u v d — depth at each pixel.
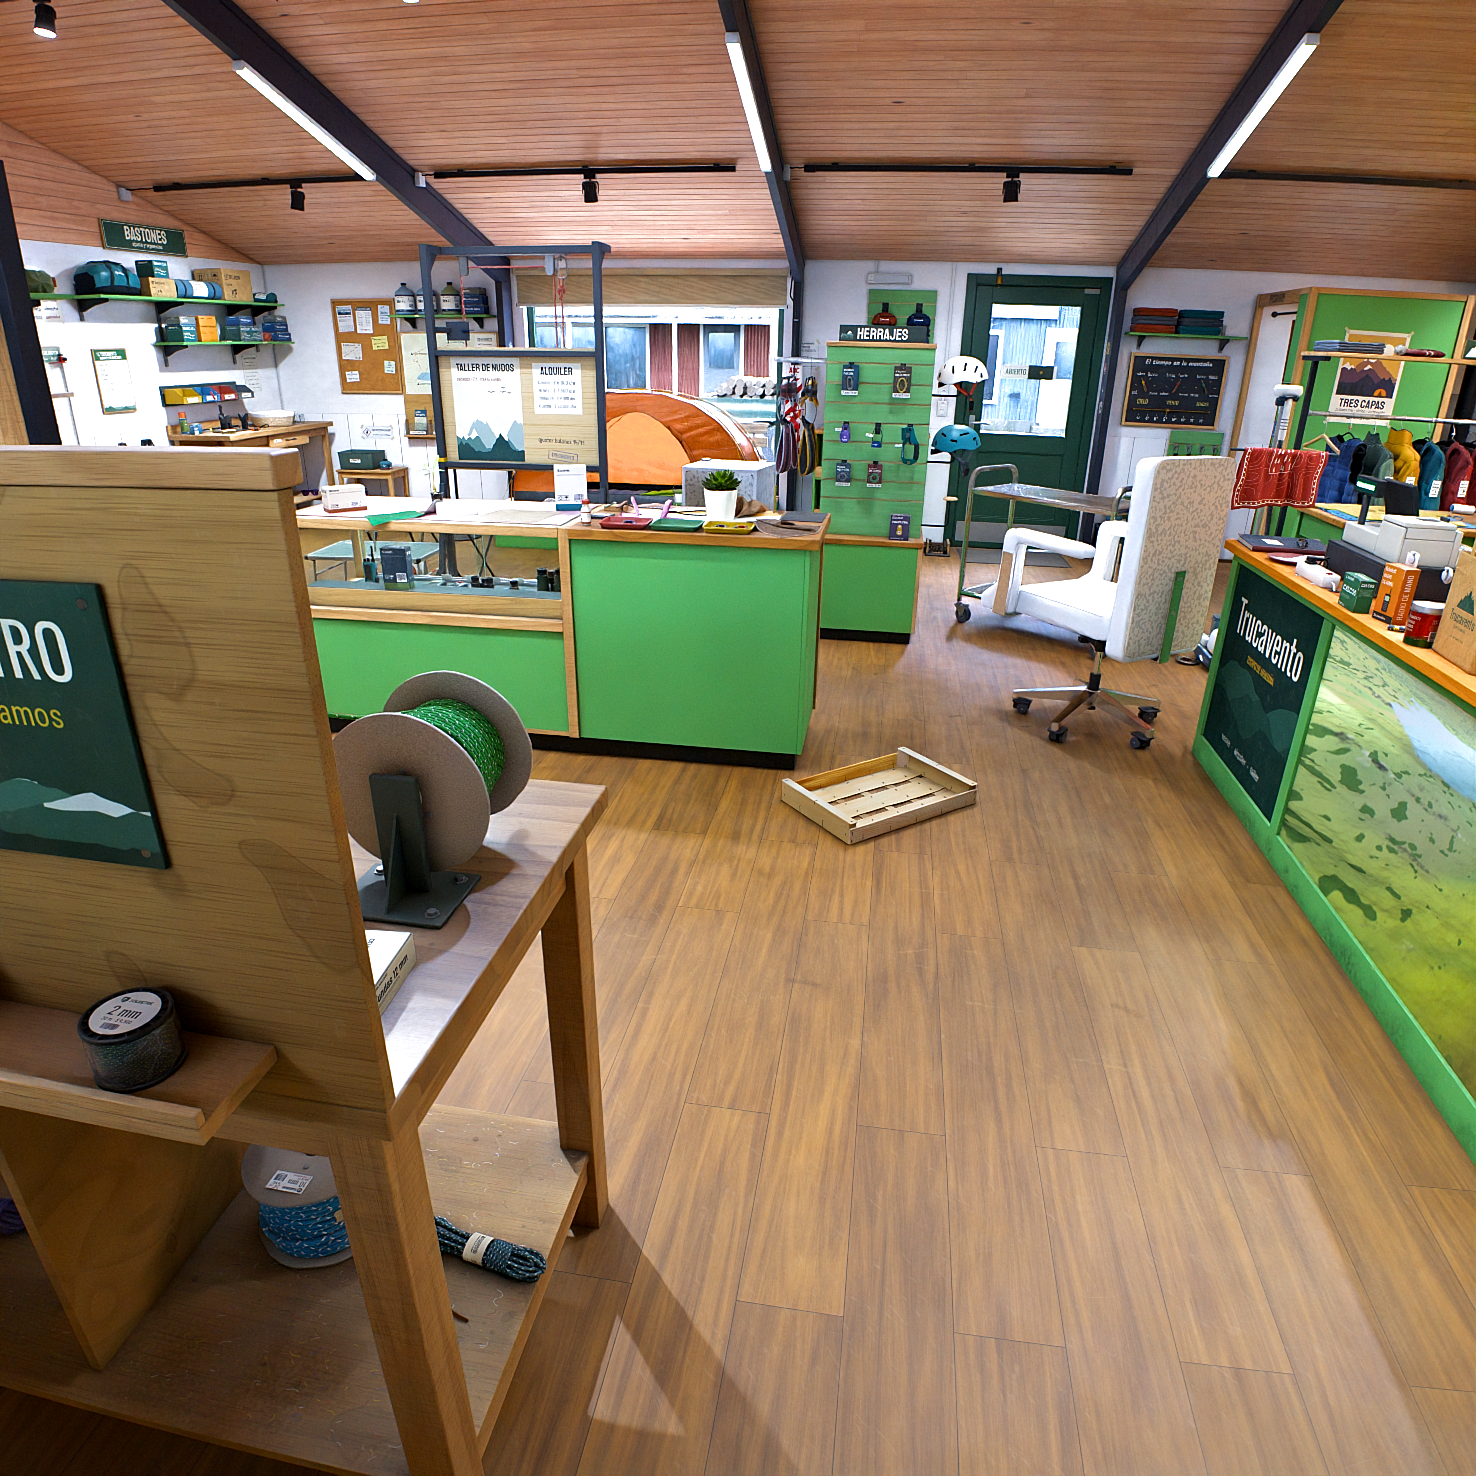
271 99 4.596
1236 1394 1.455
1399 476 4.921
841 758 3.791
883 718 4.207
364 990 0.777
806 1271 1.669
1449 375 5.923
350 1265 1.439
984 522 7.793
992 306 7.153
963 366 4.828
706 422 7.228
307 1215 1.406
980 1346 1.538
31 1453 1.320
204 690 0.685
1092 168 5.390
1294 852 2.906
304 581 0.652
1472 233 5.752
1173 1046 2.234
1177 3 3.860
